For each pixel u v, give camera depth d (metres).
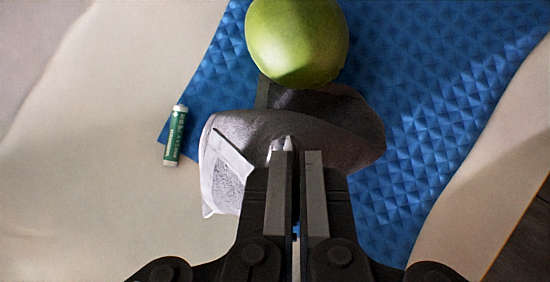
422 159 0.270
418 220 0.268
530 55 0.271
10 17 0.276
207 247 0.271
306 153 0.114
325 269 0.077
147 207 0.272
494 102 0.270
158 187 0.273
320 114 0.268
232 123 0.201
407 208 0.269
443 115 0.270
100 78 0.275
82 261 0.272
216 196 0.159
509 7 0.271
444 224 0.269
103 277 0.272
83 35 0.275
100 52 0.275
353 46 0.272
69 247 0.273
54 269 0.273
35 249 0.273
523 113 0.270
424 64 0.271
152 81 0.274
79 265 0.272
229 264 0.079
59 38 0.275
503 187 0.269
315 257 0.080
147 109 0.274
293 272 0.270
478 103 0.270
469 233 0.269
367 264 0.078
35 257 0.273
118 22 0.275
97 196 0.273
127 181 0.273
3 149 0.275
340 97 0.267
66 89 0.275
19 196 0.274
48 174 0.274
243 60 0.272
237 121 0.196
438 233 0.269
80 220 0.273
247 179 0.111
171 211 0.272
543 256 1.155
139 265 0.272
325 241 0.084
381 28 0.272
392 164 0.270
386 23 0.272
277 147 0.129
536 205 1.158
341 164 0.170
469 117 0.270
